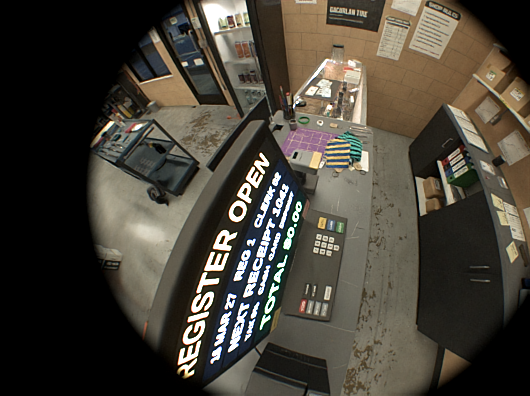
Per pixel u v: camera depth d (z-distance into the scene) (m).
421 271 1.129
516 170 0.662
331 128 0.739
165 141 1.212
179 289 0.074
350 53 1.339
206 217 0.100
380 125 2.165
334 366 0.278
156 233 1.198
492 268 0.522
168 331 0.057
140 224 1.211
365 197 0.550
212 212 0.105
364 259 0.438
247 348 0.145
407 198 1.616
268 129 0.167
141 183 1.482
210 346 0.089
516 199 0.642
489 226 0.620
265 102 0.625
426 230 1.235
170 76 1.767
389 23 0.957
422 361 0.778
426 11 0.741
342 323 0.343
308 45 1.338
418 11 0.770
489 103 0.902
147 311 0.791
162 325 0.056
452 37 0.840
